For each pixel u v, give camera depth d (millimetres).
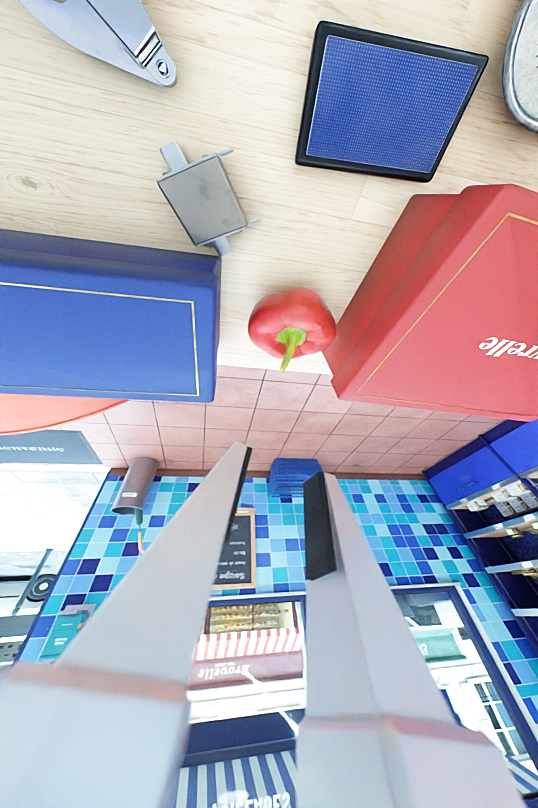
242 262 246
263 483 2376
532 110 175
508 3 146
